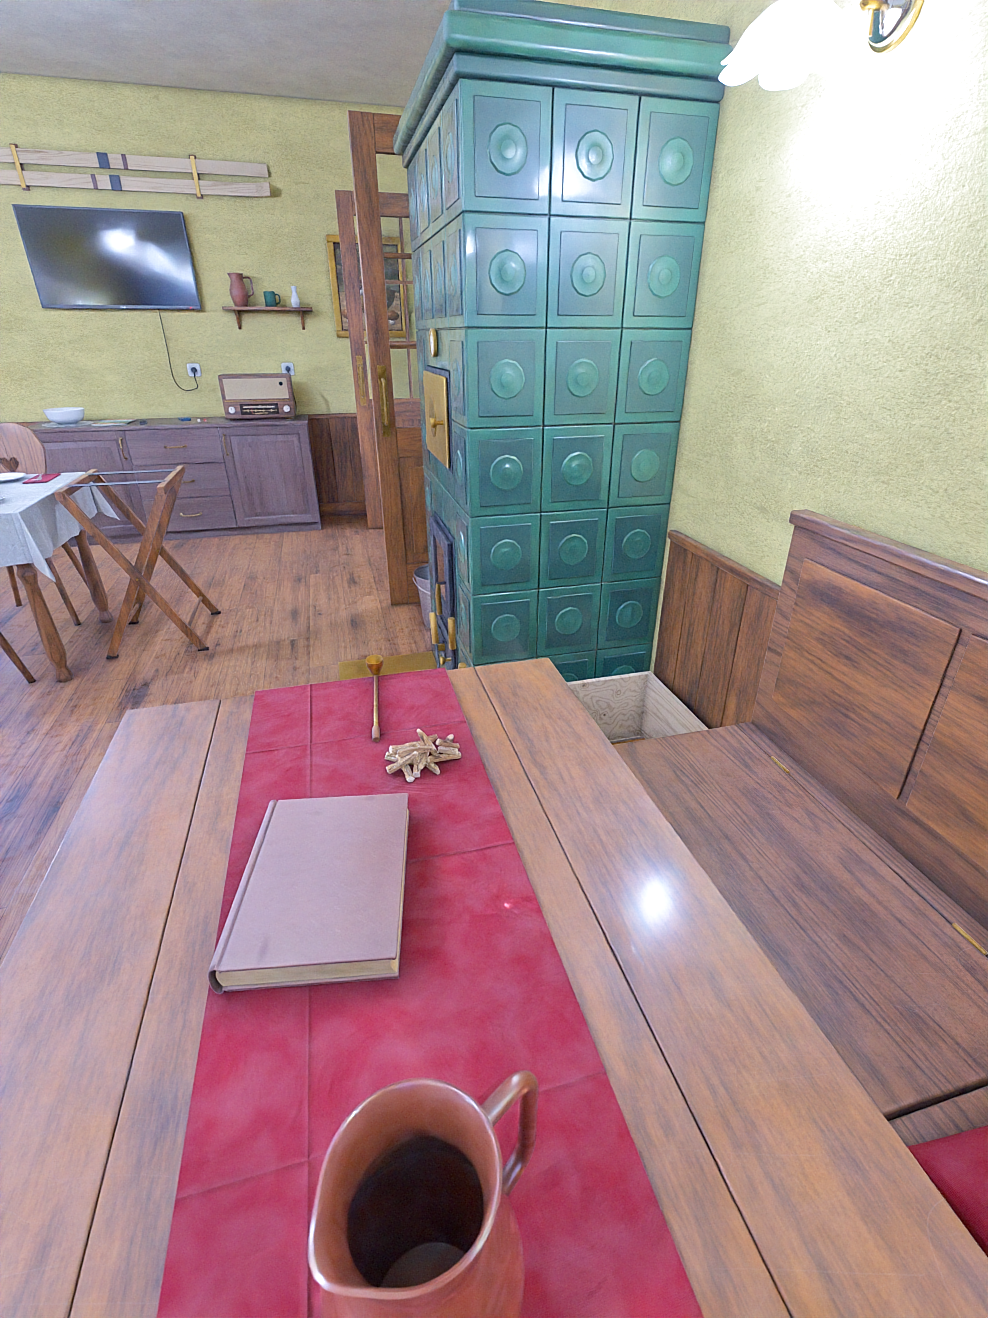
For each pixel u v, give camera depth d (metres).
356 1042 0.590
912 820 1.170
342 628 3.225
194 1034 0.601
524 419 1.761
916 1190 0.492
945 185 1.039
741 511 1.661
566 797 0.909
